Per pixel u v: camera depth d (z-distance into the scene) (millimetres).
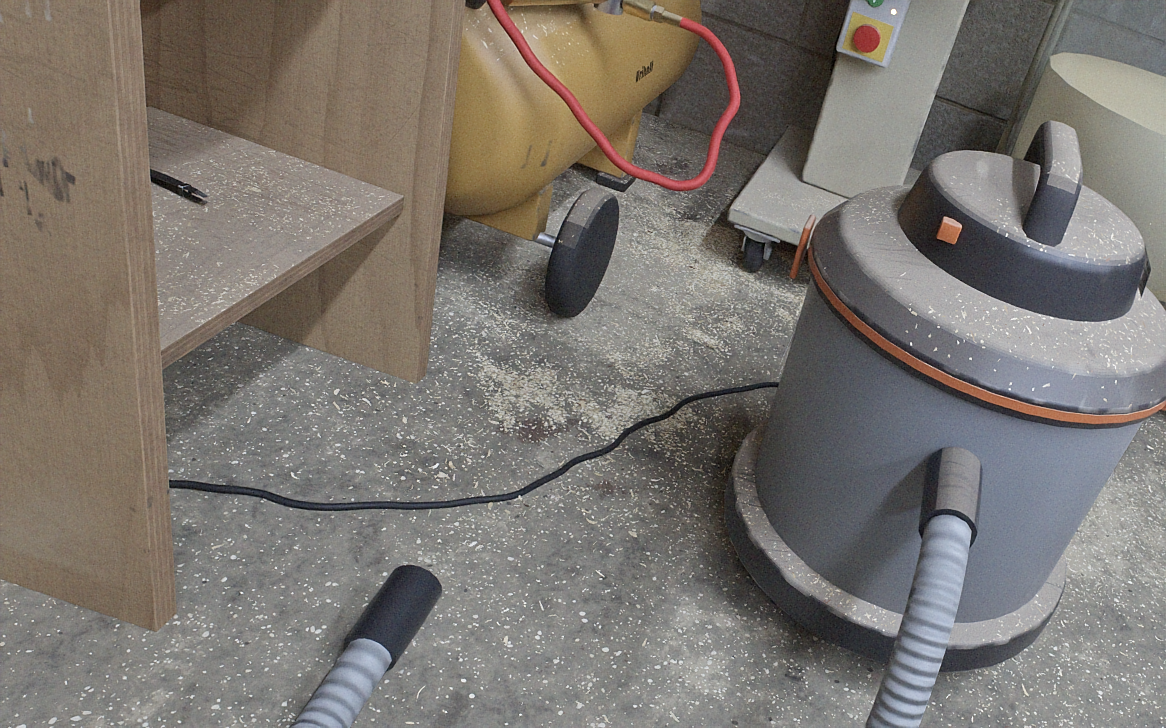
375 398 1062
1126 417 794
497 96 1057
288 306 1075
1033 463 805
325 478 951
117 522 718
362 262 1034
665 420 1182
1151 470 1434
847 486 854
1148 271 855
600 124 1247
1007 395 754
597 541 991
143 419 669
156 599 756
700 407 1226
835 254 829
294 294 1066
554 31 1103
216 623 794
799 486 896
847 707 918
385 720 771
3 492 720
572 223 1195
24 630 742
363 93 942
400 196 984
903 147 1568
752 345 1381
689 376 1274
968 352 755
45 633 745
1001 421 778
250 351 1063
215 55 945
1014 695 993
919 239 820
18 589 766
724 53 1139
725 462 1154
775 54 1876
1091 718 1000
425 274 1030
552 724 811
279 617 815
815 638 975
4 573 764
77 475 700
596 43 1191
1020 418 766
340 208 933
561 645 877
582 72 1150
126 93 557
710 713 867
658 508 1057
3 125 570
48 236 604
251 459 942
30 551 747
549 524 990
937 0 1455
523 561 942
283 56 936
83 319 631
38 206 594
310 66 937
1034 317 785
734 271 1541
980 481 775
